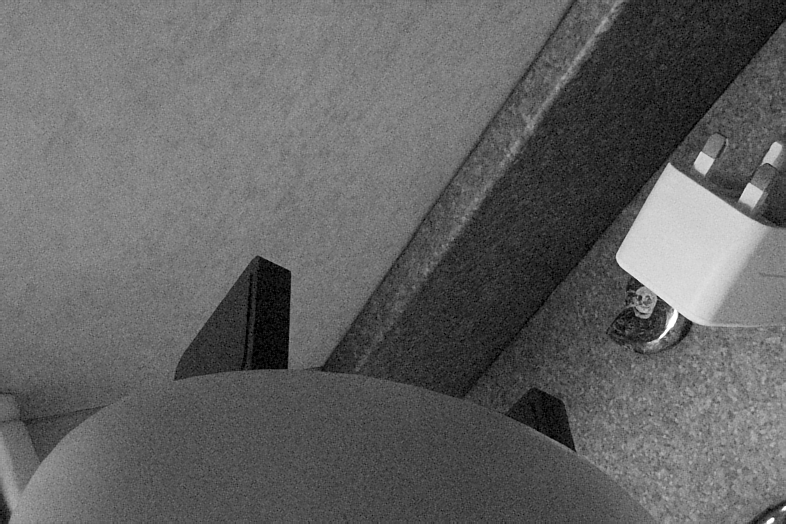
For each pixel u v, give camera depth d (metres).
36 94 0.292
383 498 0.081
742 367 0.453
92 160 0.323
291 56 0.329
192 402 0.089
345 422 0.087
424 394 0.095
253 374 0.093
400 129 0.388
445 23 0.353
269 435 0.085
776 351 0.441
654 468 0.493
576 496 0.093
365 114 0.371
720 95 0.450
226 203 0.373
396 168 0.408
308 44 0.329
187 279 0.398
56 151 0.312
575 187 0.451
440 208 0.438
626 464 0.506
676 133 0.457
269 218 0.393
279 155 0.366
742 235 0.365
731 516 0.464
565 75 0.382
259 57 0.323
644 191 0.483
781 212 0.406
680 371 0.478
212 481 0.081
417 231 0.451
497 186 0.417
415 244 0.452
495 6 0.358
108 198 0.340
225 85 0.325
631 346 0.484
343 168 0.390
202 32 0.303
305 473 0.082
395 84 0.366
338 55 0.339
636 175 0.470
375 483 0.082
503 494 0.087
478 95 0.395
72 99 0.299
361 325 0.485
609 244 0.501
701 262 0.374
